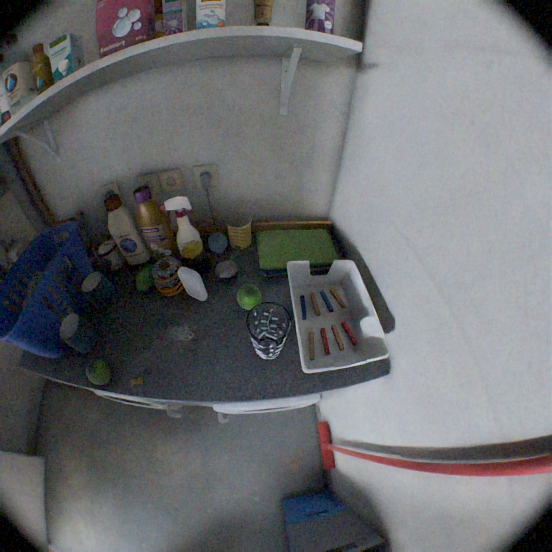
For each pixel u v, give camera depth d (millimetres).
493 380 155
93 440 752
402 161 334
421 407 299
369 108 386
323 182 688
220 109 454
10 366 577
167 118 439
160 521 507
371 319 443
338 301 555
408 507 219
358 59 340
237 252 624
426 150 261
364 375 425
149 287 573
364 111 411
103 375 328
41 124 268
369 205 499
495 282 171
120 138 439
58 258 371
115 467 679
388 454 368
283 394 400
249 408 583
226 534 524
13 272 323
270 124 511
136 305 526
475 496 92
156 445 856
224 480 774
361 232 562
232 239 664
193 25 236
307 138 556
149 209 503
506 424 108
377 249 488
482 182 169
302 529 387
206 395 388
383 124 357
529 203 103
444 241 267
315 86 421
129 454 770
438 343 283
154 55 212
